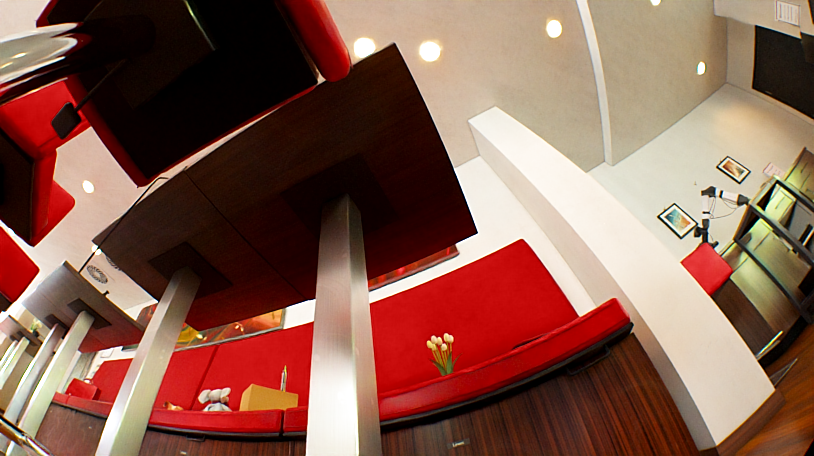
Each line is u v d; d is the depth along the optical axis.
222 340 2.392
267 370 1.770
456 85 2.374
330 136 0.731
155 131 0.432
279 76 0.397
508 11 2.041
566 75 2.281
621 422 0.405
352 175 0.779
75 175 2.775
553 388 0.614
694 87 2.054
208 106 0.415
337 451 0.280
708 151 1.765
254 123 0.712
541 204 1.552
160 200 0.825
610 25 1.878
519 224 1.866
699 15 1.617
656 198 1.985
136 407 0.511
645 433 0.333
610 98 2.226
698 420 0.299
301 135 0.729
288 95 0.411
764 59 1.131
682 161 1.973
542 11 2.013
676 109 2.221
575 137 2.595
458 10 2.066
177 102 0.410
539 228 1.739
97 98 0.398
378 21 2.129
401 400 0.792
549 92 2.373
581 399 0.535
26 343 1.702
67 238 3.313
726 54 1.750
